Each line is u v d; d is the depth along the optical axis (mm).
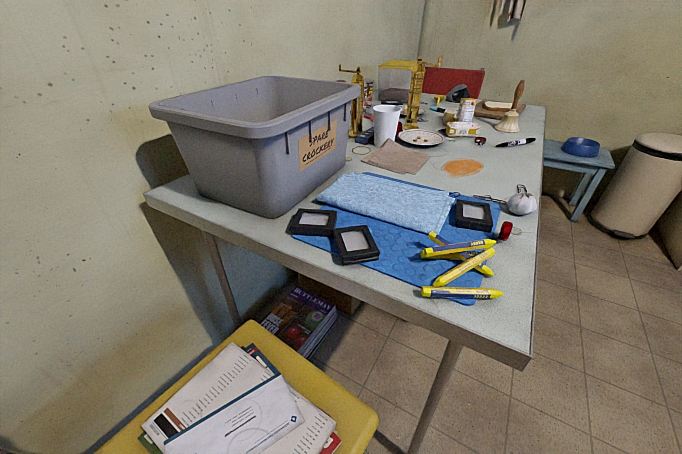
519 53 1852
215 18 763
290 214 613
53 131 558
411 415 983
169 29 678
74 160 598
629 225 1700
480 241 466
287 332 1102
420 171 776
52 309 642
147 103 683
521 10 1710
